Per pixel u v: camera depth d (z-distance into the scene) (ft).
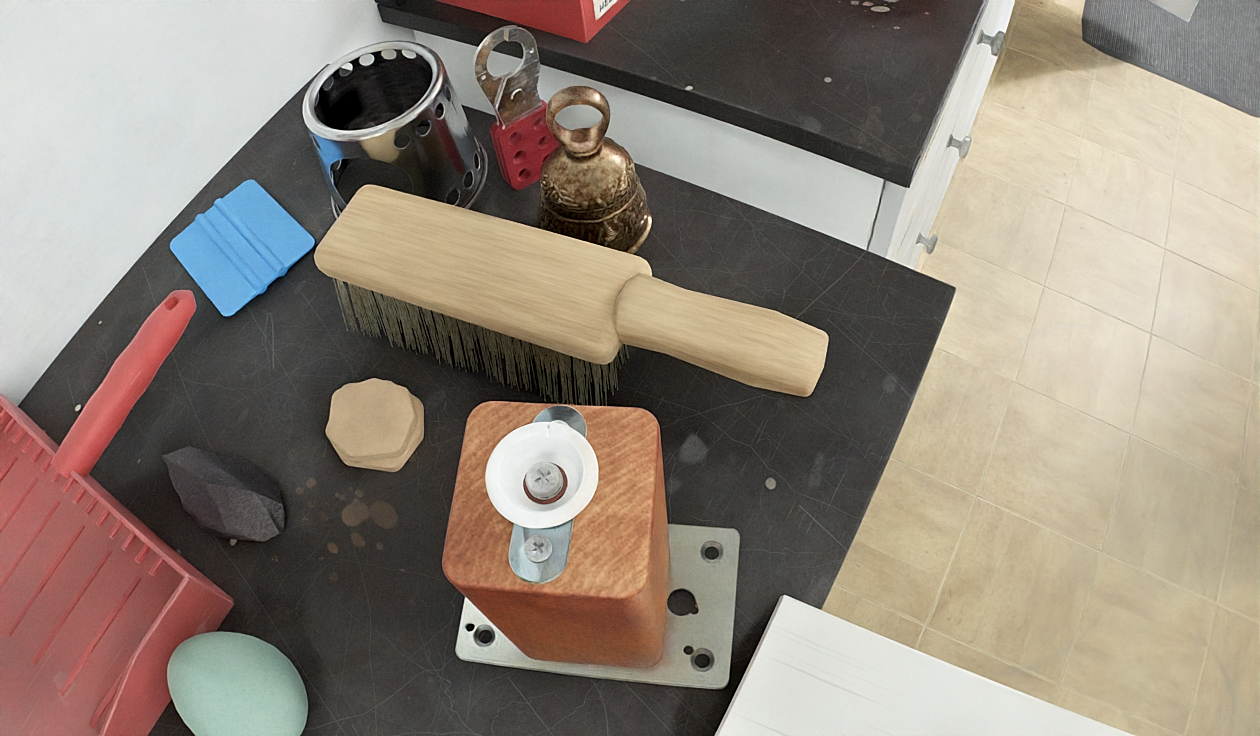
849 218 2.049
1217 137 5.483
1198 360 4.485
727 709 1.115
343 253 1.412
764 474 1.381
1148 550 3.913
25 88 1.352
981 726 1.061
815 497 1.352
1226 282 4.772
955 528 4.098
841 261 1.600
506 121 1.591
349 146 1.492
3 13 1.237
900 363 1.473
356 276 1.408
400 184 1.792
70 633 1.270
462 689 1.221
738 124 1.893
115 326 1.649
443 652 1.254
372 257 1.401
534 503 0.870
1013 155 5.439
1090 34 6.139
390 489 1.409
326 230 1.738
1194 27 6.208
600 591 0.841
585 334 1.291
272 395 1.526
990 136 5.545
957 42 1.945
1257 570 3.766
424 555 1.342
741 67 1.921
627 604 0.858
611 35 2.018
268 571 1.338
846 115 1.815
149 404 1.534
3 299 1.487
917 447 4.356
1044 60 5.983
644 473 0.908
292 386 1.533
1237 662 3.525
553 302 1.323
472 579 0.855
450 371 1.527
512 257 1.377
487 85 1.507
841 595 3.971
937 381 4.556
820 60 1.922
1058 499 4.123
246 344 1.594
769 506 1.350
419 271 1.376
